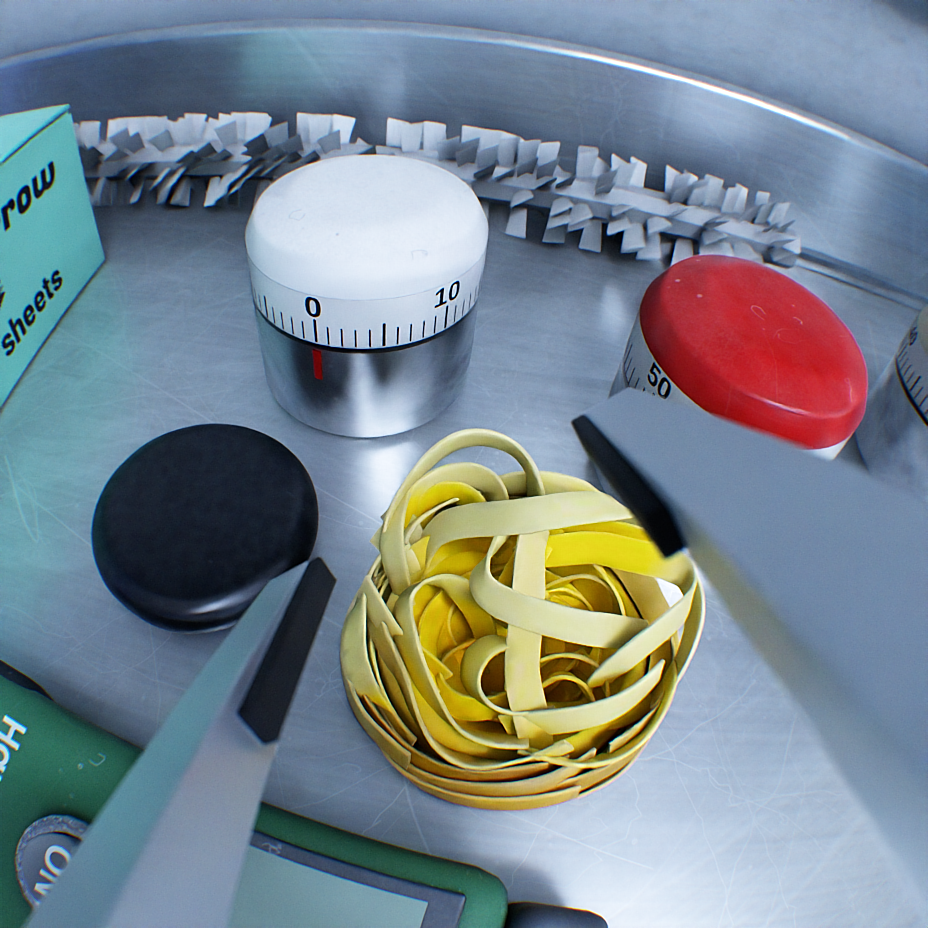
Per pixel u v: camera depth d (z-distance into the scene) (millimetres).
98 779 92
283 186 148
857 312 249
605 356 208
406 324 147
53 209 179
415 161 161
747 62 214
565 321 217
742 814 120
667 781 126
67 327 199
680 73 211
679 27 210
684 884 110
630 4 207
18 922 70
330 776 123
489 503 121
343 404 165
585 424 70
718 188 225
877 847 111
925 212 219
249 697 51
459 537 123
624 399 70
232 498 150
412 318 146
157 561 137
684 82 209
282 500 151
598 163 238
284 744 126
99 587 143
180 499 148
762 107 208
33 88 232
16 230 162
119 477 150
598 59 210
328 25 213
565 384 198
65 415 175
